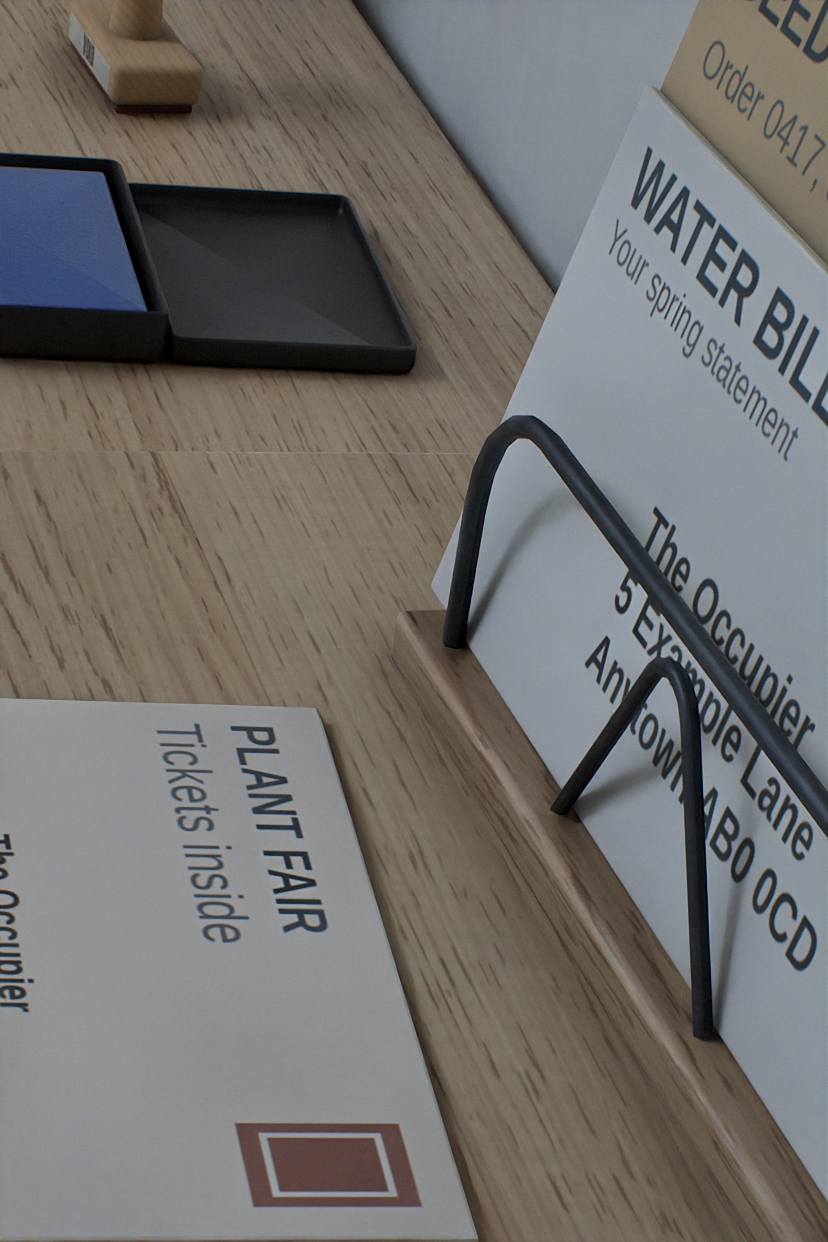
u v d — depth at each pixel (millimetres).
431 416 1027
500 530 716
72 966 623
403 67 1326
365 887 657
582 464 692
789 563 623
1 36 1237
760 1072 602
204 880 652
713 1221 592
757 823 616
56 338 1019
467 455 823
